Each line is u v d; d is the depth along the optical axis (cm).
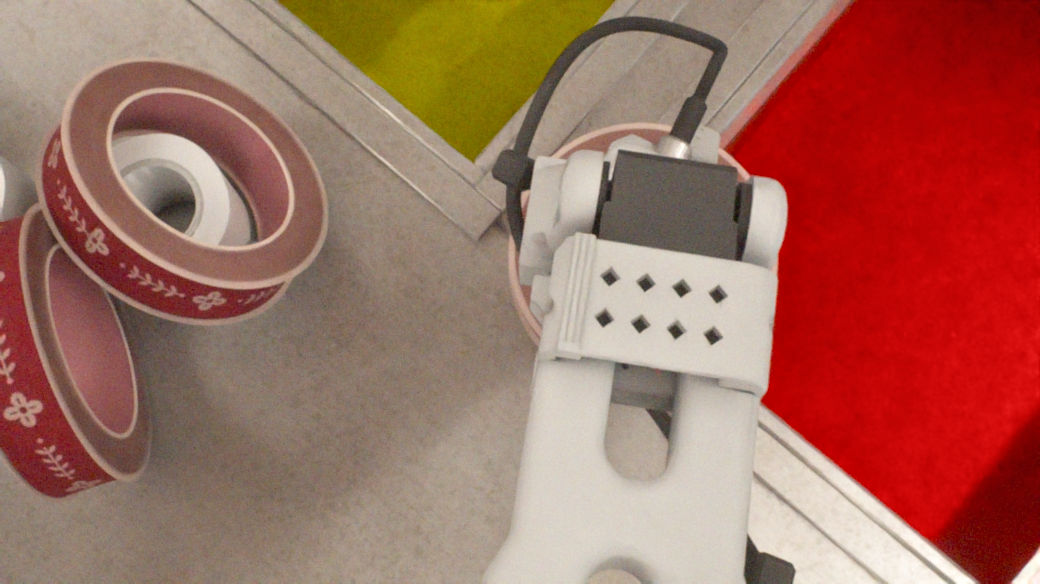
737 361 28.8
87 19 55.2
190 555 50.9
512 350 52.5
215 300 46.8
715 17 55.4
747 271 29.5
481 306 52.9
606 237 30.0
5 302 42.4
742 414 29.2
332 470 51.6
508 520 51.2
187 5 55.3
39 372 42.1
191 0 55.0
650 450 51.8
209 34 55.1
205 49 54.9
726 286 29.4
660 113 54.5
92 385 50.5
